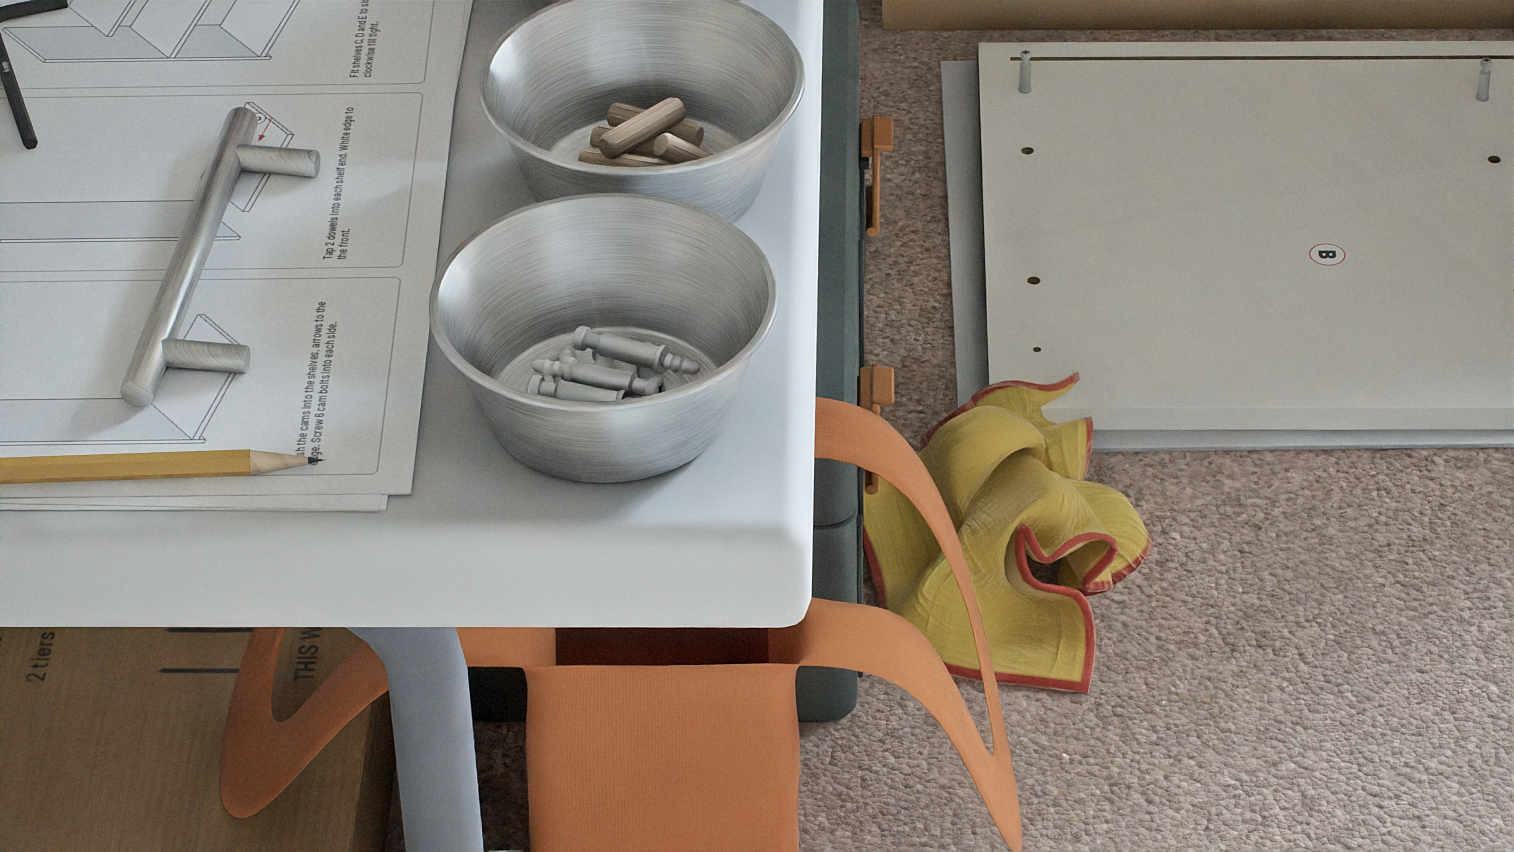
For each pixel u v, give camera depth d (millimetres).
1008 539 2126
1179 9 2573
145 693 1982
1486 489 2233
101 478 1135
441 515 1125
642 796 1834
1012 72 2514
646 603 1132
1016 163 2440
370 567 1126
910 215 2435
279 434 1150
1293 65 2514
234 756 1929
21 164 1253
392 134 1261
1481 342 2300
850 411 1934
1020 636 2139
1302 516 2218
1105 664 2131
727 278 1160
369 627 1218
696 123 1235
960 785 2064
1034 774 2069
